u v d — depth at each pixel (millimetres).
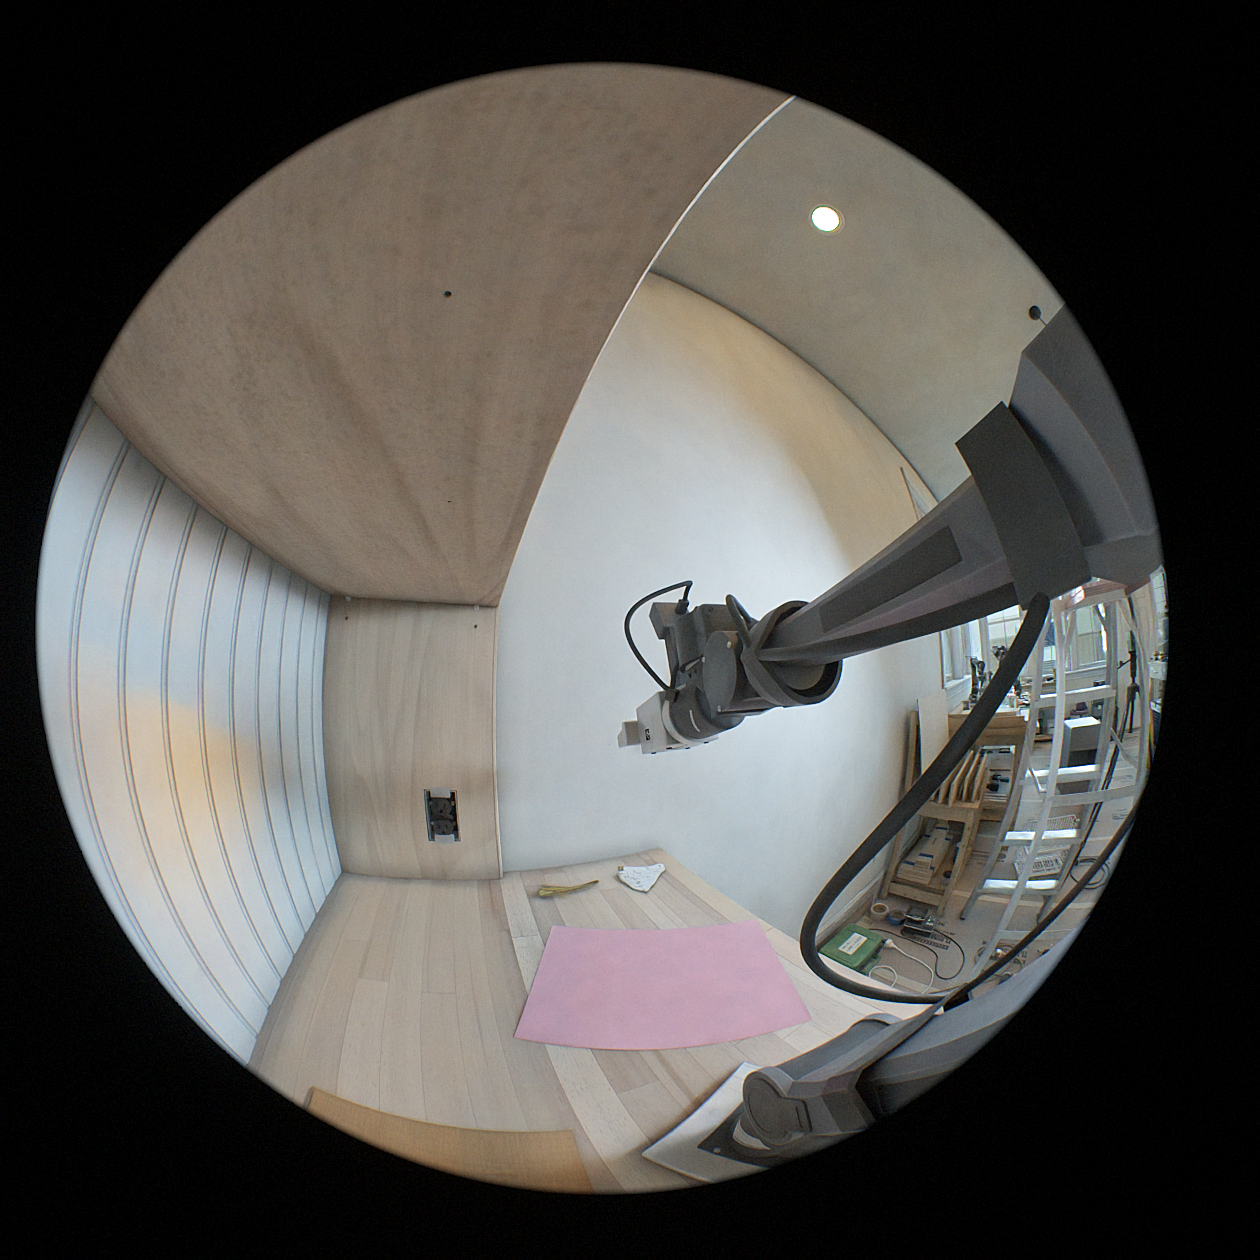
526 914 371
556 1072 104
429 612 494
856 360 1220
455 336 81
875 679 1024
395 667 462
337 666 424
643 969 260
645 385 781
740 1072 80
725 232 684
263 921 123
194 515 117
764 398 1019
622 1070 108
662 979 239
